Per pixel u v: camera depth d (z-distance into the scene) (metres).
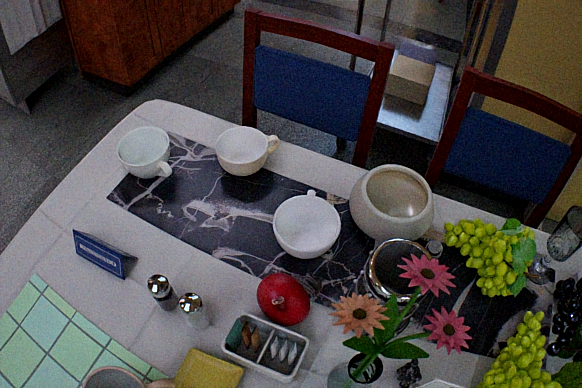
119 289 0.568
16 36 1.656
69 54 2.177
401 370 0.469
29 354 0.445
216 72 2.302
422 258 0.299
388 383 0.473
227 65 2.358
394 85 1.770
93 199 0.699
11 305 0.501
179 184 0.735
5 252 0.573
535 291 0.561
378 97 0.965
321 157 0.790
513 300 0.555
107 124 1.951
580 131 0.758
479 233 0.586
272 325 0.494
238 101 2.106
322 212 0.653
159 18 2.047
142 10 1.900
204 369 0.480
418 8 3.119
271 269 0.614
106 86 2.154
